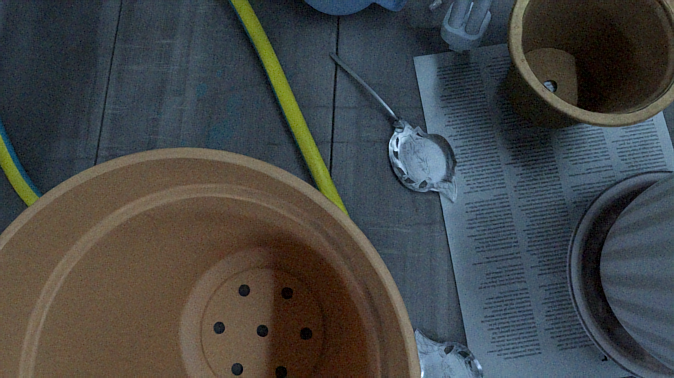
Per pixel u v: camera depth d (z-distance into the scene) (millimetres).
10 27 428
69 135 405
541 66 394
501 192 379
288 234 295
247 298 365
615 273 289
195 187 237
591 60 383
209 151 198
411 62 406
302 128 381
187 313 364
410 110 397
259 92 406
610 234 315
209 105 405
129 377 293
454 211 377
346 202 384
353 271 226
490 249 370
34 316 227
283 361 355
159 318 332
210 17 422
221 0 425
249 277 368
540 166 382
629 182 348
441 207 380
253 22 398
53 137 406
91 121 407
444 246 374
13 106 412
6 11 433
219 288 367
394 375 210
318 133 396
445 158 385
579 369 350
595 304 347
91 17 428
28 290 220
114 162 199
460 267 368
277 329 359
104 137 403
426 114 394
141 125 404
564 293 361
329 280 361
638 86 330
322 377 352
